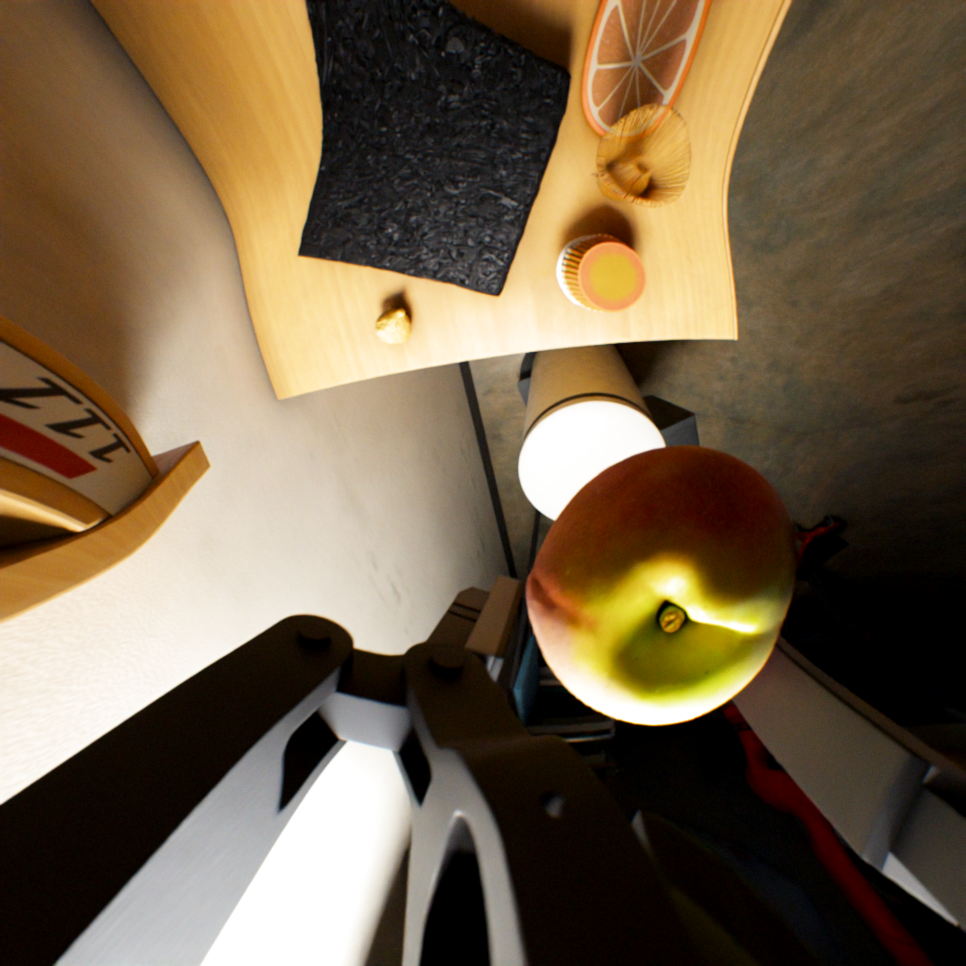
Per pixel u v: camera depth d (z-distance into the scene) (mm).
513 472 1507
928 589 1547
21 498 86
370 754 452
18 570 86
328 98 201
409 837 481
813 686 53
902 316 881
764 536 57
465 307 325
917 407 1023
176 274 234
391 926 431
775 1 178
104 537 98
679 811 2686
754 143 722
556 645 75
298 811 290
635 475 76
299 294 332
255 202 269
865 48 665
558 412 700
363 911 377
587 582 69
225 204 272
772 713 59
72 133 200
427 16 177
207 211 260
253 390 368
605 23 179
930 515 1276
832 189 752
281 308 343
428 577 817
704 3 174
